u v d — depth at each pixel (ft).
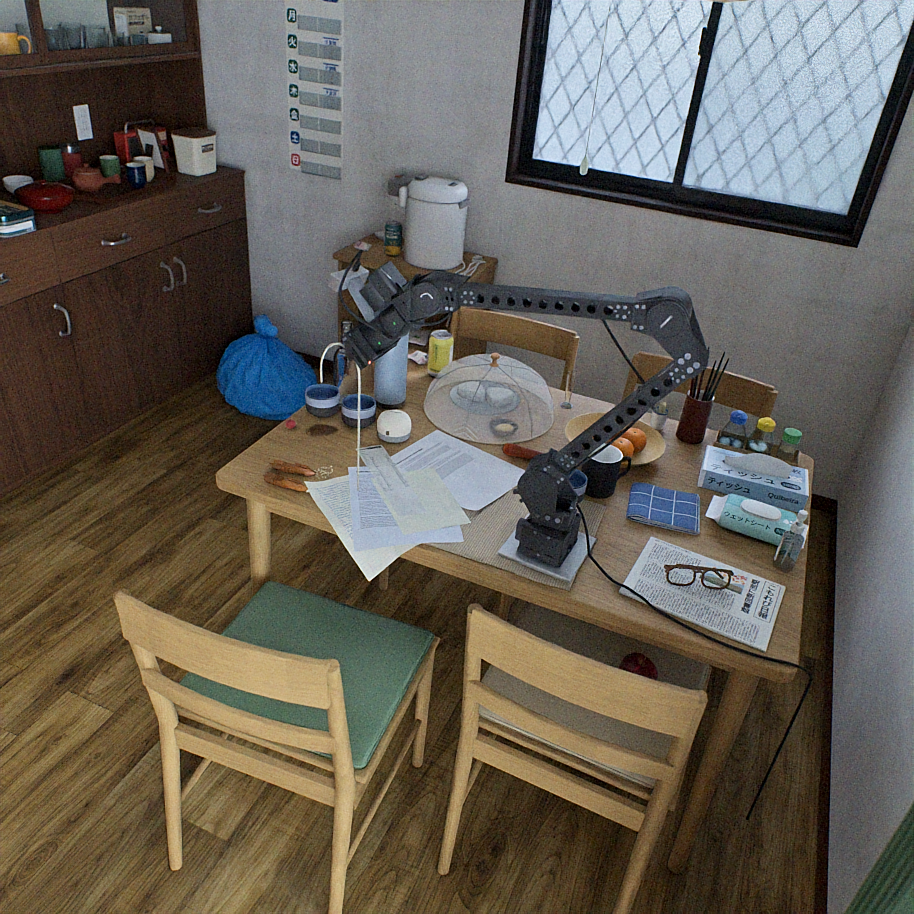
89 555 8.104
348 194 10.478
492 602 8.015
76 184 9.043
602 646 5.613
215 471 9.549
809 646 7.861
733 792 6.373
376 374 6.364
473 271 9.482
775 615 4.747
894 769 4.931
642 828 4.700
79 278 8.684
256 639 5.397
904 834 2.750
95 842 5.592
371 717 4.947
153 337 10.025
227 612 7.588
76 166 9.636
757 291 9.012
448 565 5.008
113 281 9.149
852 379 9.054
